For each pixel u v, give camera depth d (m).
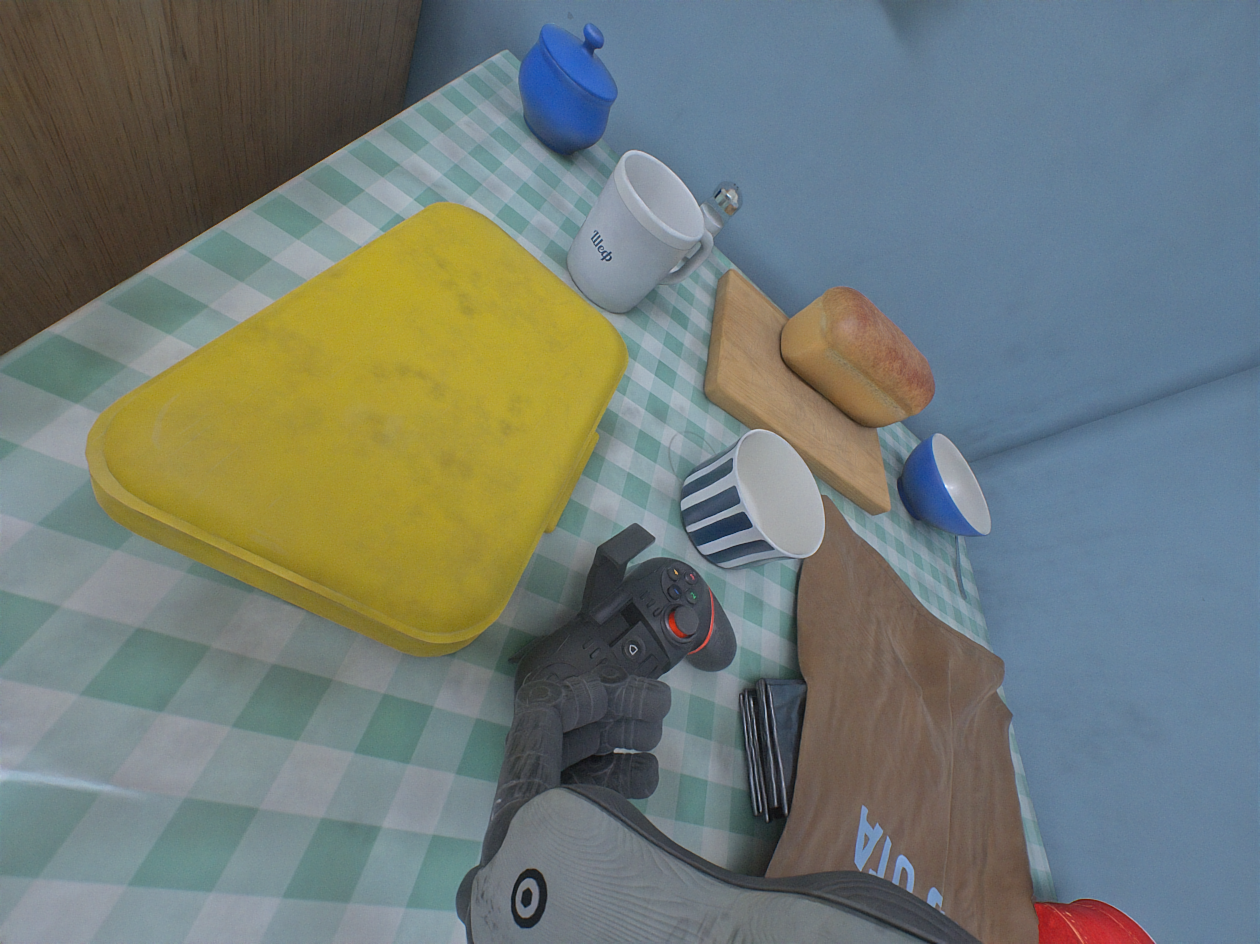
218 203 0.349
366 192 0.283
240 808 0.155
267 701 0.169
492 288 0.219
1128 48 0.380
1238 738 0.449
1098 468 0.654
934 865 0.328
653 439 0.357
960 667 0.462
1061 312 0.567
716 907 0.077
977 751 0.472
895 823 0.312
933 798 0.342
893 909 0.071
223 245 0.221
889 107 0.442
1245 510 0.520
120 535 0.163
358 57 0.404
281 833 0.158
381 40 0.420
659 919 0.076
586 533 0.284
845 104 0.446
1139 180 0.448
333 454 0.149
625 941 0.075
